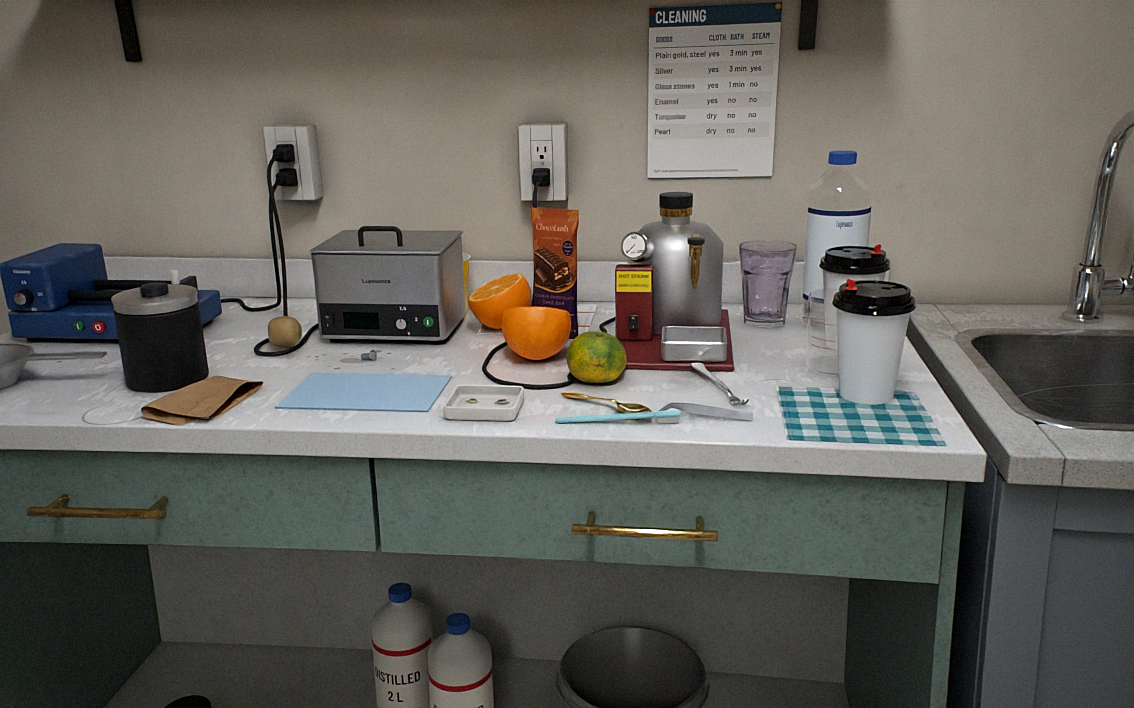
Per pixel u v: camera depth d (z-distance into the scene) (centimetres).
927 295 163.9
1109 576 114.2
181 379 134.5
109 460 126.5
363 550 125.5
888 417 118.5
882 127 156.8
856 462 111.3
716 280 148.2
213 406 125.5
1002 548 114.1
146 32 168.9
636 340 146.5
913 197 159.4
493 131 165.5
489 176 168.0
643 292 143.7
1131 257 158.0
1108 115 152.3
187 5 166.5
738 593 184.5
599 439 115.0
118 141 175.5
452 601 194.0
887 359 119.8
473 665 158.5
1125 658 117.0
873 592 157.6
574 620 191.4
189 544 128.8
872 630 158.5
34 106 175.7
